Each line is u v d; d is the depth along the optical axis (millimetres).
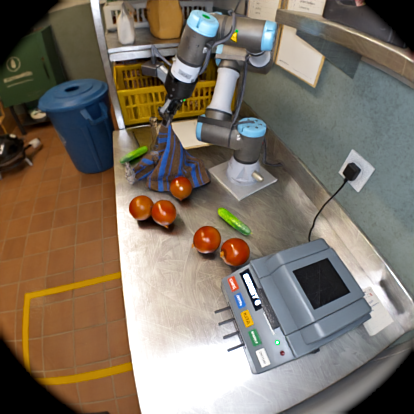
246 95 1059
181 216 684
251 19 429
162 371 416
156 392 389
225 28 442
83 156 1895
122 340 1172
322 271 420
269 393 395
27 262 1435
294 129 780
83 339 1154
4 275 1348
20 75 2010
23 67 1967
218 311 465
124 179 783
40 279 1364
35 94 2224
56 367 1032
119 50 798
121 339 1175
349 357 436
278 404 381
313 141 702
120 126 1003
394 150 452
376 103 465
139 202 617
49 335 1144
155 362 426
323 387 398
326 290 394
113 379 1036
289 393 394
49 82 2198
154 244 614
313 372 420
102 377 1036
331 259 439
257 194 761
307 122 708
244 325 424
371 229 556
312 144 710
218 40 422
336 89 564
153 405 373
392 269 499
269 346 384
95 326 1209
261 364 374
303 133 739
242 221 681
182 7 1076
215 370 422
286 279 415
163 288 534
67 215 1732
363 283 556
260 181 733
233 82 668
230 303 459
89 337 1165
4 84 1986
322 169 692
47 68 2088
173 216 628
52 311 1238
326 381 406
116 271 1447
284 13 358
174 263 579
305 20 319
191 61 445
